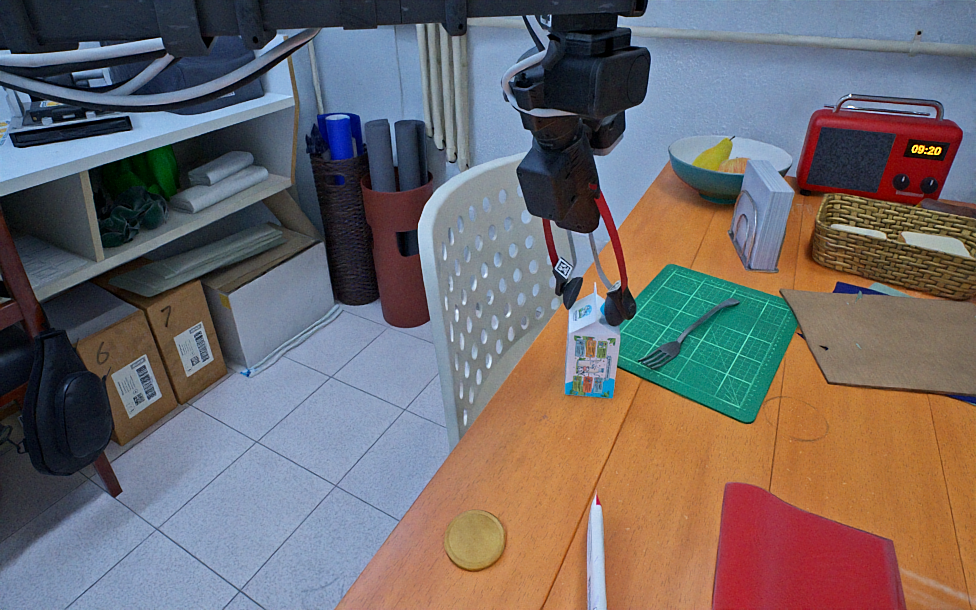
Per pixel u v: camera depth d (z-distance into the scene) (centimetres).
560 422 63.2
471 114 188.8
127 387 163.6
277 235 208.0
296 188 238.2
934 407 64.2
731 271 91.4
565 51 40.5
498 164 101.8
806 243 99.3
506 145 187.0
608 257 96.2
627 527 51.7
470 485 56.1
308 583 129.5
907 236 90.7
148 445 166.5
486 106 184.5
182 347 176.0
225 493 151.3
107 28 30.6
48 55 29.7
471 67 181.2
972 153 126.3
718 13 139.8
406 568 48.7
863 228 96.5
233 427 172.2
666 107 155.7
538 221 110.9
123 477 156.6
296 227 221.8
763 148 119.1
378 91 204.7
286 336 207.2
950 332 74.9
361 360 199.1
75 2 29.8
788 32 134.2
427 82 183.6
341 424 172.5
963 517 52.0
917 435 60.6
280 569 132.5
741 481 55.9
